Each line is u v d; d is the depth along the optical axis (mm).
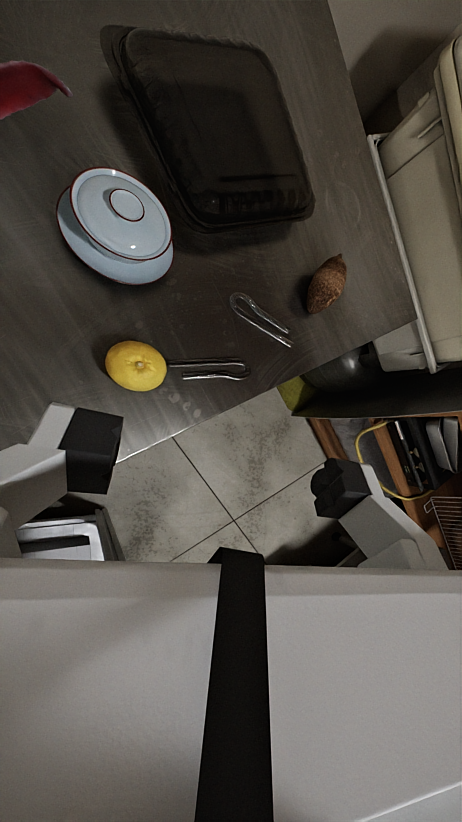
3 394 388
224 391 529
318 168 552
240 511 1621
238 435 1549
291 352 582
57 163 380
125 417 460
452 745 53
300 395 1691
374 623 61
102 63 386
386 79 932
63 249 395
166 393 483
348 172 583
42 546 1040
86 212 349
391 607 65
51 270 392
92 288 416
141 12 397
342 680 52
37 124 366
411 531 96
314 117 534
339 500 102
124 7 388
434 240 871
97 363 432
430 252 897
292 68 503
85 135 389
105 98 393
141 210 360
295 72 506
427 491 1584
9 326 381
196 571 54
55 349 406
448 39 866
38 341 397
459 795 51
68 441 69
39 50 357
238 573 55
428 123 736
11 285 376
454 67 636
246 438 1574
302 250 561
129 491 1337
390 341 1171
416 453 1318
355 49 778
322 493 109
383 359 1252
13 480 60
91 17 375
